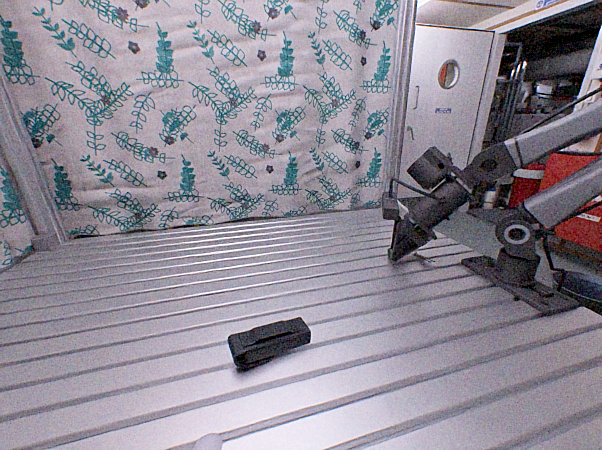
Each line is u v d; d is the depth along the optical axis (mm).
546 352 369
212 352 374
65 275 574
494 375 336
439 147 2976
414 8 764
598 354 365
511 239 476
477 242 2527
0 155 643
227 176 840
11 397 316
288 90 789
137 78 690
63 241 734
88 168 721
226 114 782
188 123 748
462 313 447
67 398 313
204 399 311
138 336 405
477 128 3042
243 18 714
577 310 451
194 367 351
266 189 896
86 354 374
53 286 534
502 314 443
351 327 418
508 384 324
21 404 307
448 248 679
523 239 465
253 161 857
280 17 723
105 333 411
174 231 808
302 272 575
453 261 615
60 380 336
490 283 529
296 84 792
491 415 290
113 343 397
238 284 534
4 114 603
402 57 803
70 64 648
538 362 354
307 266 603
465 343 385
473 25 2969
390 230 800
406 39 789
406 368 347
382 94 886
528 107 3790
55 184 731
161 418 291
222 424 284
